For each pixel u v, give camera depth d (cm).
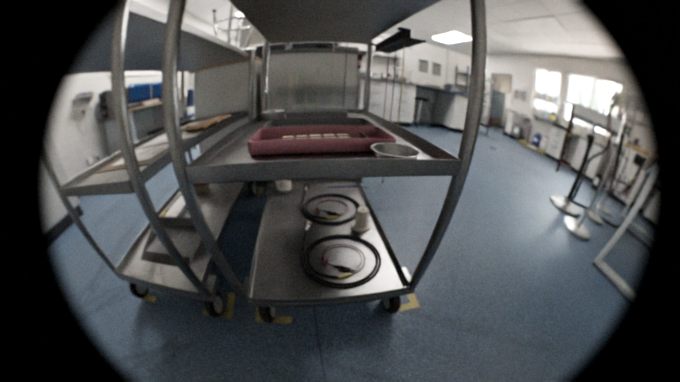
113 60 9.0
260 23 35.4
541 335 30.4
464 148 27.4
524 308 43.8
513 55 355.9
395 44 49.2
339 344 41.9
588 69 150.2
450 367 31.4
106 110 93.9
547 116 307.9
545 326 32.9
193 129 59.2
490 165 188.1
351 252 58.4
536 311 40.5
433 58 329.2
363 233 66.5
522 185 146.5
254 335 40.6
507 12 161.3
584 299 34.3
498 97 654.8
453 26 322.2
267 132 39.0
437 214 103.1
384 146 32.5
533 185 149.2
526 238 80.7
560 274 52.5
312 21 39.1
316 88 101.9
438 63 336.1
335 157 31.3
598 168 179.9
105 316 20.9
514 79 392.9
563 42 149.3
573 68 188.0
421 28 395.6
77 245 37.0
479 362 30.3
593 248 60.0
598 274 41.8
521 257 68.8
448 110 342.5
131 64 26.4
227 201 77.9
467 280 62.2
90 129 83.2
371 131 42.8
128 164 17.7
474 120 24.7
